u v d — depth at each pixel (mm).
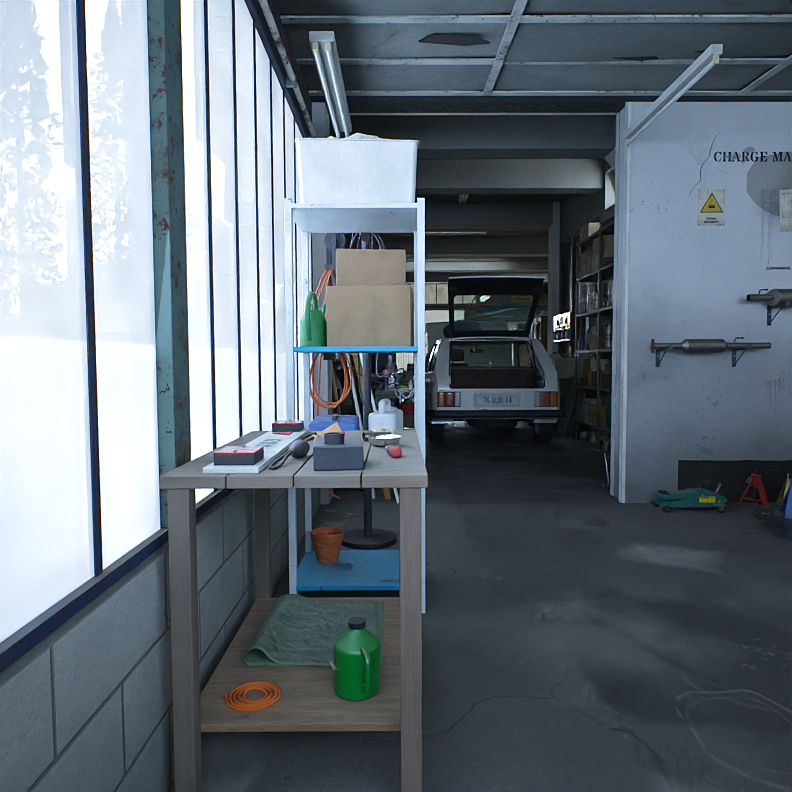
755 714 1860
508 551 3452
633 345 4546
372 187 2576
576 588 2890
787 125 4462
